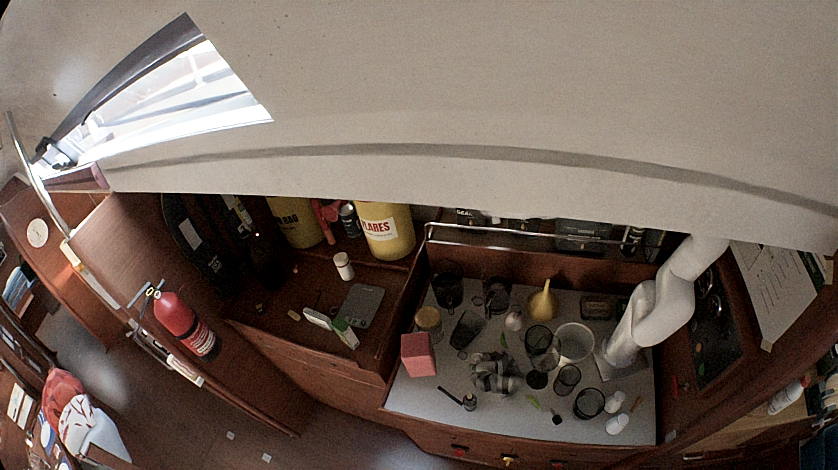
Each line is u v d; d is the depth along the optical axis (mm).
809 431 631
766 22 101
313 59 249
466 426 814
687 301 532
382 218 1062
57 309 2577
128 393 1719
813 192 191
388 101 290
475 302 1131
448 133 306
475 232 1171
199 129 385
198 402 1719
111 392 1702
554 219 1171
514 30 194
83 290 1823
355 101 297
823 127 131
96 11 141
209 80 1167
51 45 144
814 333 230
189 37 222
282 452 1490
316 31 219
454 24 200
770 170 208
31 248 1225
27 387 919
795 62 108
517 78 235
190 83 1196
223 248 1061
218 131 376
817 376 528
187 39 225
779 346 320
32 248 1237
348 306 1048
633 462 777
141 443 1390
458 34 208
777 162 199
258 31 218
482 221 1125
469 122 292
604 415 761
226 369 1095
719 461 971
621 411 756
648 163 263
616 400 712
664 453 628
